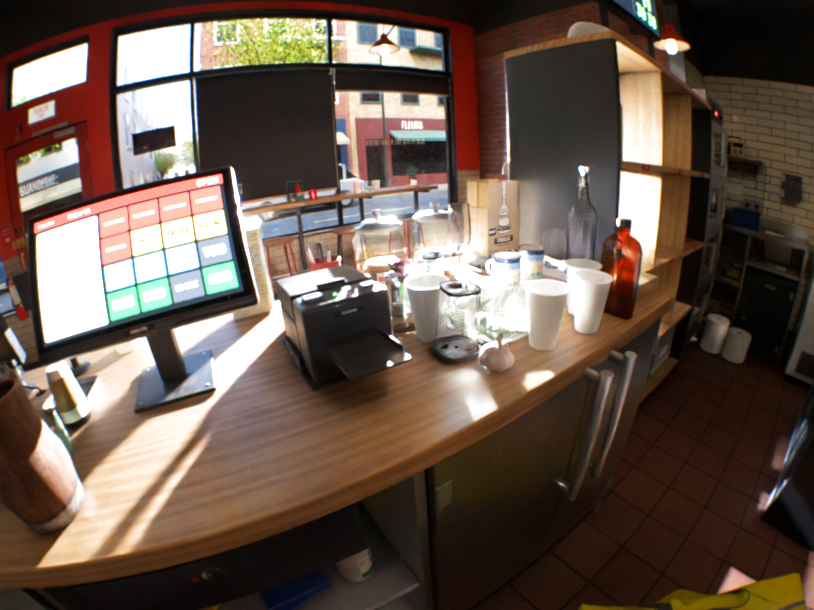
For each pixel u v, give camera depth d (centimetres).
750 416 142.5
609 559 95.3
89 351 35.9
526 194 120.1
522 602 86.4
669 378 190.7
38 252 32.3
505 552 73.5
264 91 302.6
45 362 31.3
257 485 35.9
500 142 425.0
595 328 66.2
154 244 42.1
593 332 66.6
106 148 226.8
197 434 43.3
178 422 45.4
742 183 205.3
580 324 66.8
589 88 86.9
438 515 50.9
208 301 45.1
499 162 437.0
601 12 99.8
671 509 107.5
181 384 53.7
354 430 45.6
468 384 54.4
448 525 53.7
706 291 208.3
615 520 110.3
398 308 77.7
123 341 38.8
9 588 12.0
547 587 90.2
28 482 19.3
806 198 158.8
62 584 17.7
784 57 131.7
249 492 34.8
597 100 86.3
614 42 75.0
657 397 176.1
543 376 54.8
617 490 124.0
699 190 157.0
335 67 328.5
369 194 359.2
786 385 156.1
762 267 183.2
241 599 55.3
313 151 351.7
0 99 132.2
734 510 95.4
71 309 34.6
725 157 169.1
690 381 184.0
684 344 203.0
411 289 63.2
